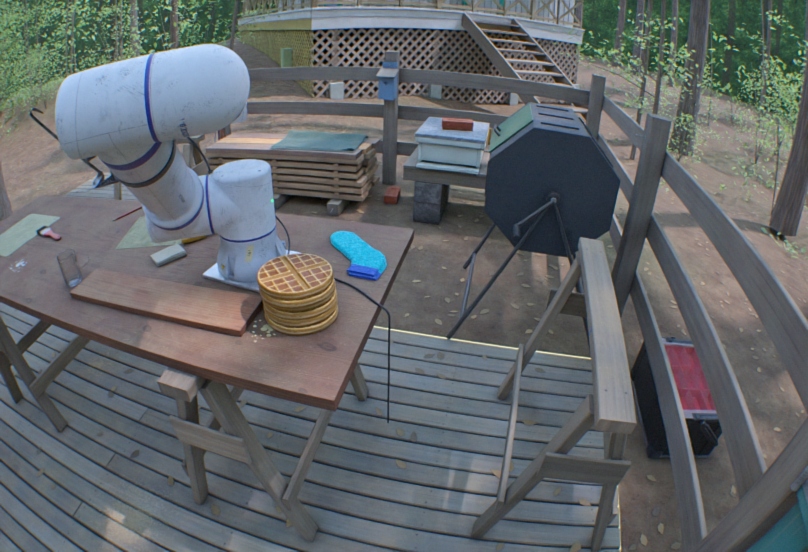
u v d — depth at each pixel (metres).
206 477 1.497
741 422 0.930
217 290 1.139
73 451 1.464
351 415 1.824
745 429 0.900
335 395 0.886
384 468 1.609
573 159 1.706
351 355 0.988
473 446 1.706
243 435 1.086
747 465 0.838
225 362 0.944
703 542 0.791
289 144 3.424
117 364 1.947
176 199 0.871
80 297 1.090
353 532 1.371
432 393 1.962
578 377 2.032
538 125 1.715
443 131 3.075
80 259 1.288
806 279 2.917
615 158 2.756
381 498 1.500
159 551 1.191
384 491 1.522
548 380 2.018
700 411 1.571
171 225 0.978
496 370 2.074
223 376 0.921
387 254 1.359
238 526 1.340
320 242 1.409
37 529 1.095
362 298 1.168
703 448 1.544
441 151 3.055
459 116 3.615
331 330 1.056
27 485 1.246
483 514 1.353
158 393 1.839
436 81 3.498
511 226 1.917
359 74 3.590
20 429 1.476
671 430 1.381
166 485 1.433
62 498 1.257
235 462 1.574
